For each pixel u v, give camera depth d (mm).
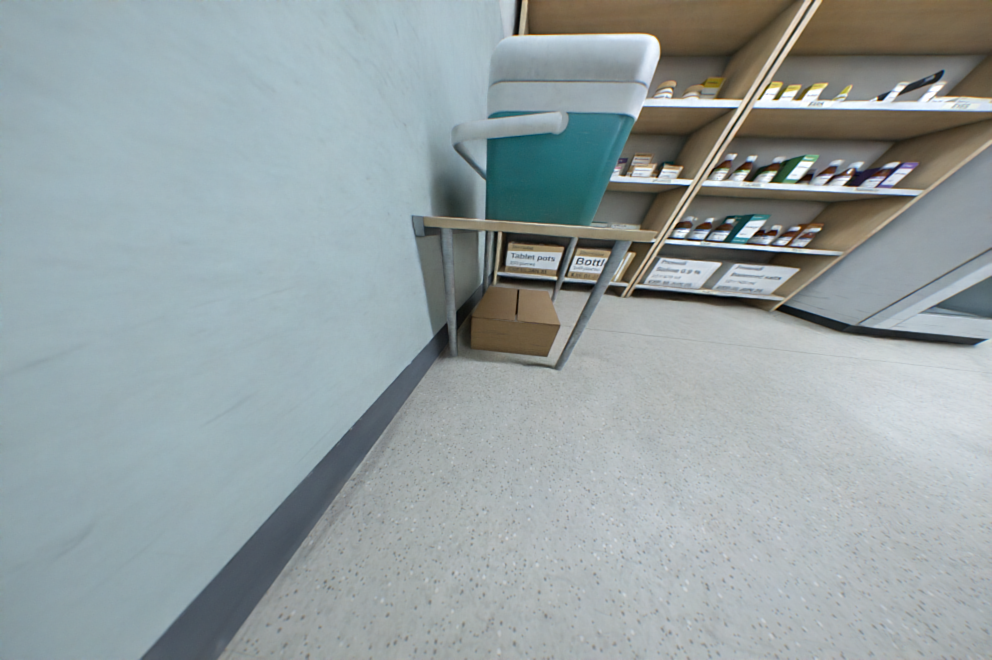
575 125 305
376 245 278
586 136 312
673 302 1275
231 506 174
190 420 140
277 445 201
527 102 296
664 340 798
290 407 206
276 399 192
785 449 404
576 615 214
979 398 590
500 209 397
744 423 456
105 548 117
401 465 334
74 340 97
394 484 310
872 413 509
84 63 88
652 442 399
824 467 376
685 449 390
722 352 740
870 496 336
